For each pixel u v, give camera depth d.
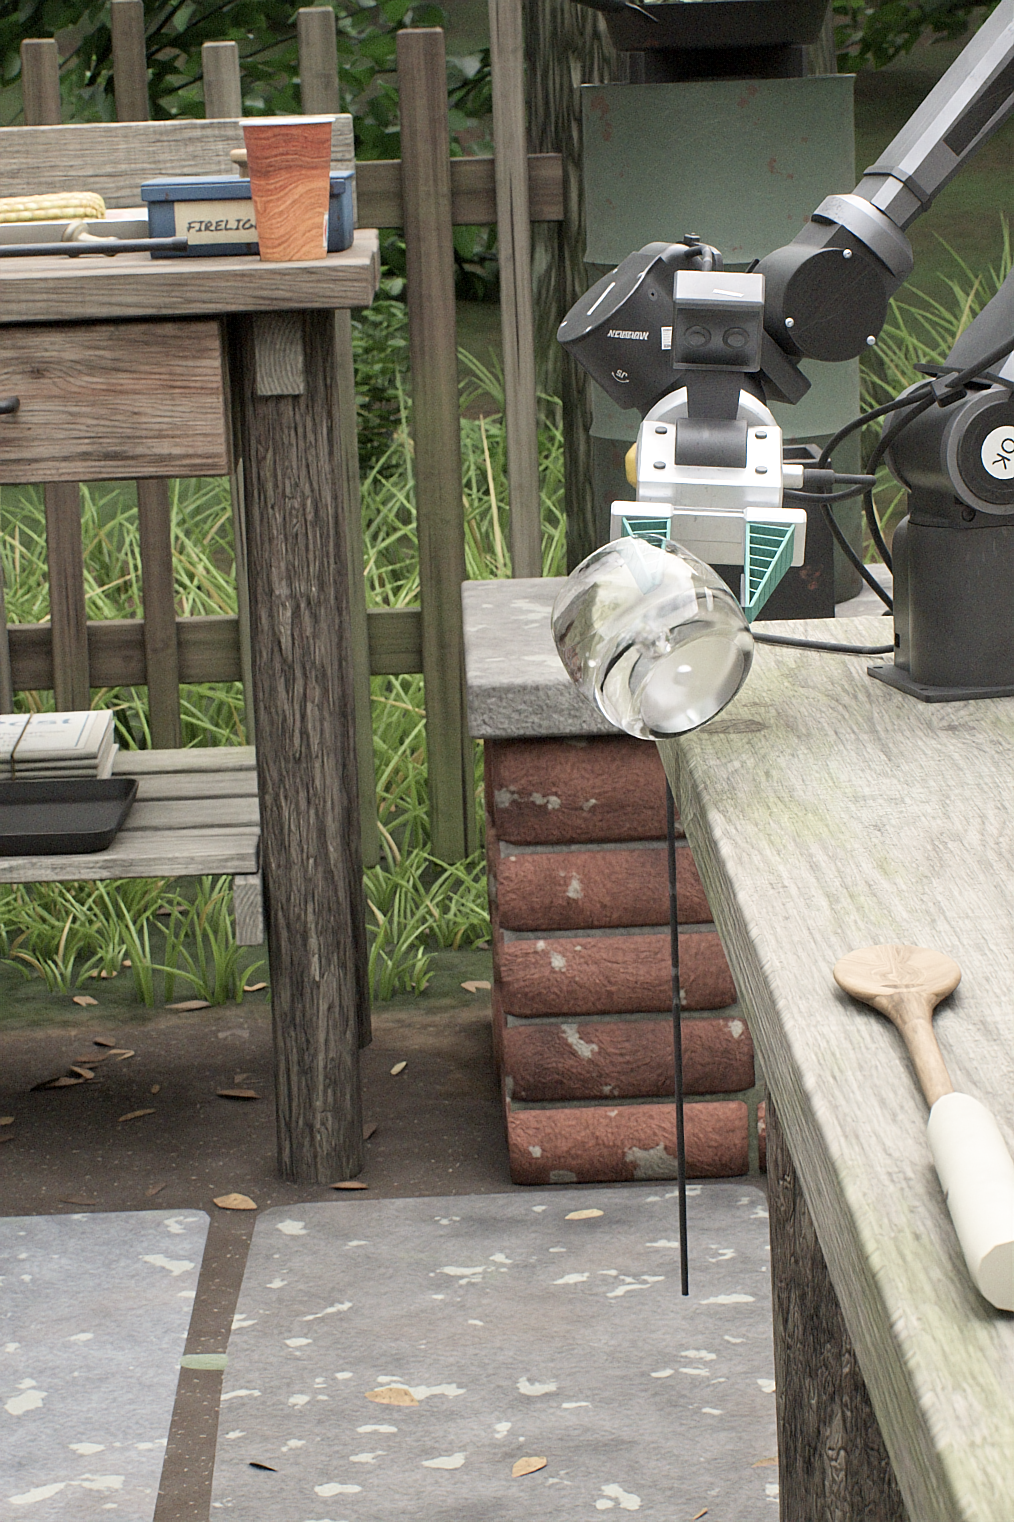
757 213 3.231
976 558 1.804
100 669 4.147
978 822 1.532
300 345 3.001
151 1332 2.792
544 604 3.411
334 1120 3.136
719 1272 2.875
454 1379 2.668
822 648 1.965
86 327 2.976
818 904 1.399
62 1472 2.522
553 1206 3.055
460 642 4.125
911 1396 0.909
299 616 3.046
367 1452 2.536
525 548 4.109
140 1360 2.733
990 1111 1.125
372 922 4.082
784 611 3.079
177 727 4.140
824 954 1.323
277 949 3.115
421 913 4.000
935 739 1.713
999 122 1.780
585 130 3.317
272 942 3.122
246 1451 2.547
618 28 3.279
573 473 4.108
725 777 1.645
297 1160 3.146
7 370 2.980
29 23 9.790
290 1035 3.124
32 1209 3.106
